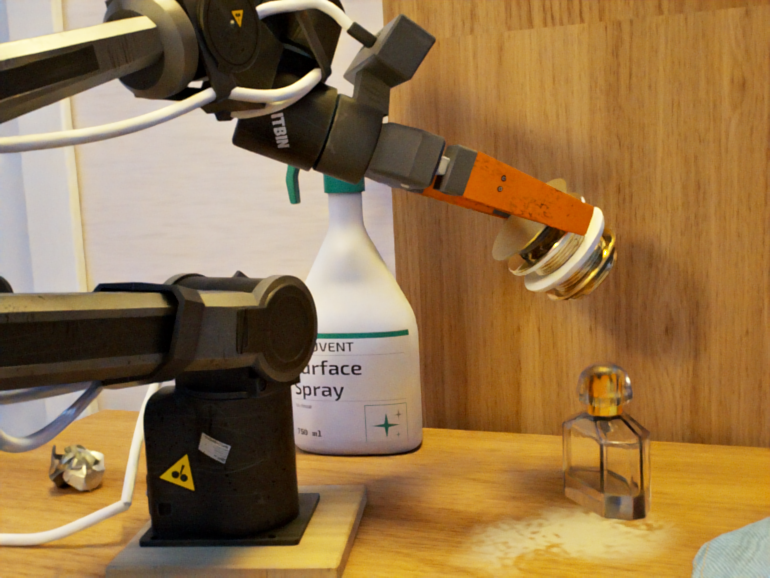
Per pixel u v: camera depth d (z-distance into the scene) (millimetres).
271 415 553
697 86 721
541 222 588
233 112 565
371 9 878
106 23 467
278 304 540
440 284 819
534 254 658
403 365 739
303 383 753
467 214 802
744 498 618
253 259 961
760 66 703
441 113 798
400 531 592
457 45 785
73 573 553
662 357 758
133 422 891
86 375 445
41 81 420
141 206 1003
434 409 837
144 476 727
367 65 576
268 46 553
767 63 701
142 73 498
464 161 555
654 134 737
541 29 758
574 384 788
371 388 738
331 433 750
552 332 788
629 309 762
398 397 741
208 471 553
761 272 722
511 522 597
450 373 827
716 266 733
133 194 1004
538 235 604
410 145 562
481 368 816
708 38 713
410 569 535
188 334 487
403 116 811
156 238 1001
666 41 724
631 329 764
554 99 762
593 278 624
